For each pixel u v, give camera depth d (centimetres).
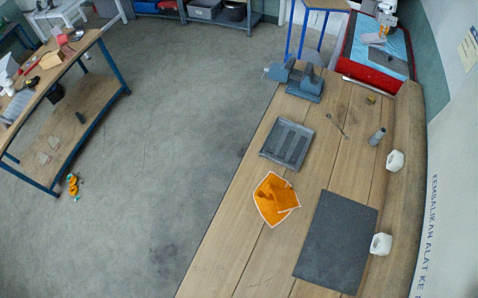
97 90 207.6
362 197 81.9
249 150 91.9
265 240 76.2
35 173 165.5
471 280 30.6
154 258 153.2
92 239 158.0
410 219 63.4
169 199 173.9
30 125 215.5
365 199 81.5
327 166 88.1
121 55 259.7
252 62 241.1
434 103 76.7
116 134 202.9
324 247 74.1
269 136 94.2
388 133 94.8
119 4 264.9
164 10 273.6
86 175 183.8
